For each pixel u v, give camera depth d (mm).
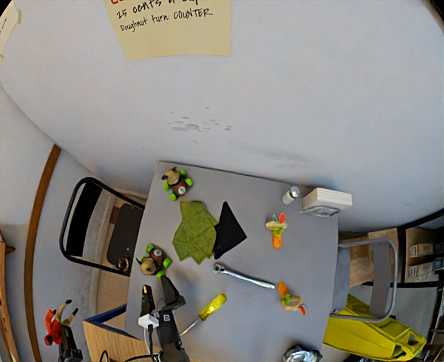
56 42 138
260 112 326
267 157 476
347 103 232
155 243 519
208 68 251
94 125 451
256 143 428
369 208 627
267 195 567
